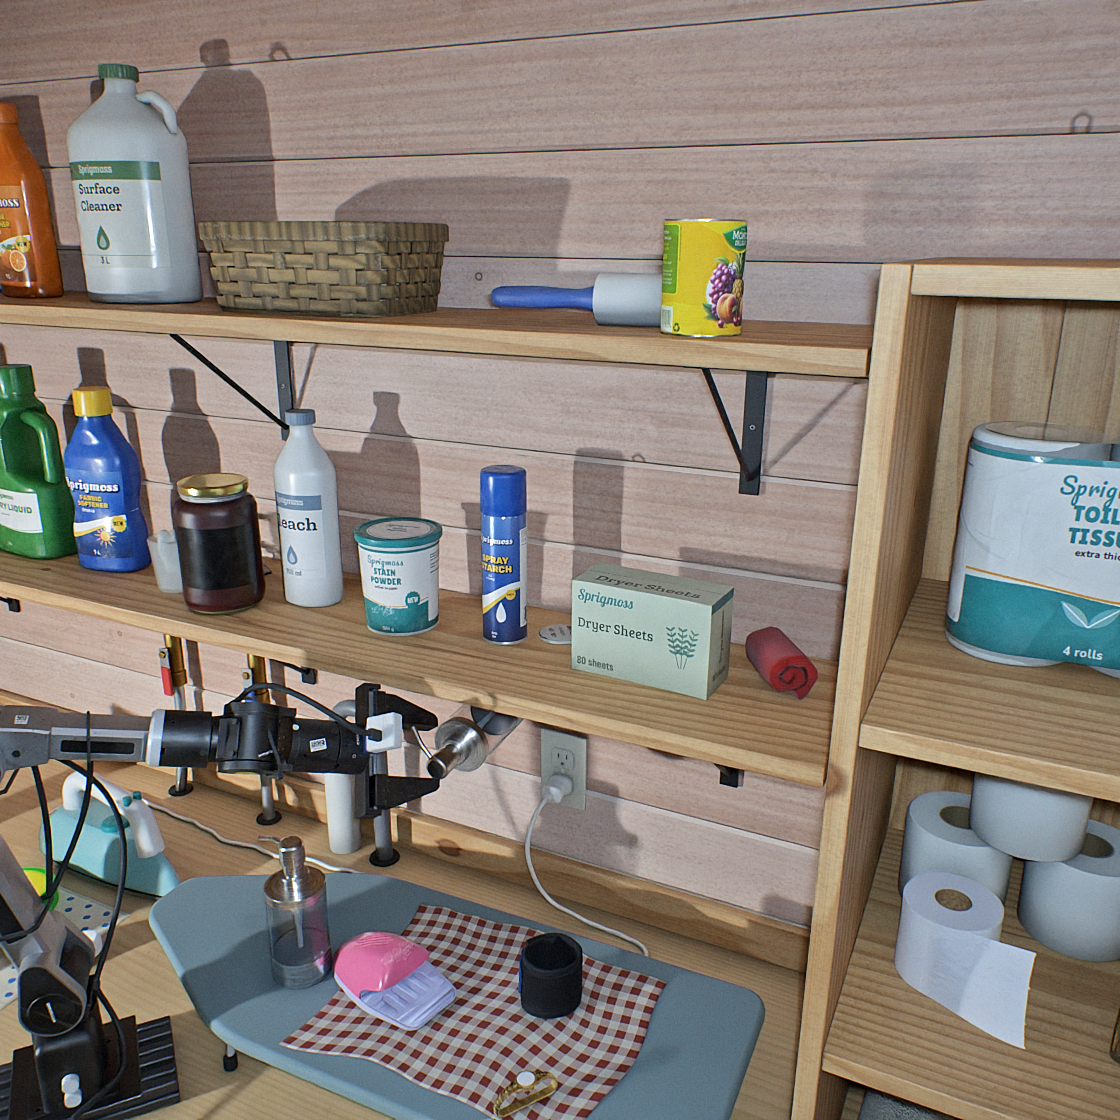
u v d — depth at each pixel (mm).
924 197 989
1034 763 705
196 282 1292
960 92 950
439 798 1511
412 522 1256
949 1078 829
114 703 1797
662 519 1215
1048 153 933
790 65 1008
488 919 1262
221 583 1270
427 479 1352
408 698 1481
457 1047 1061
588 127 1118
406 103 1208
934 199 985
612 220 1136
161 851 1432
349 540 1444
